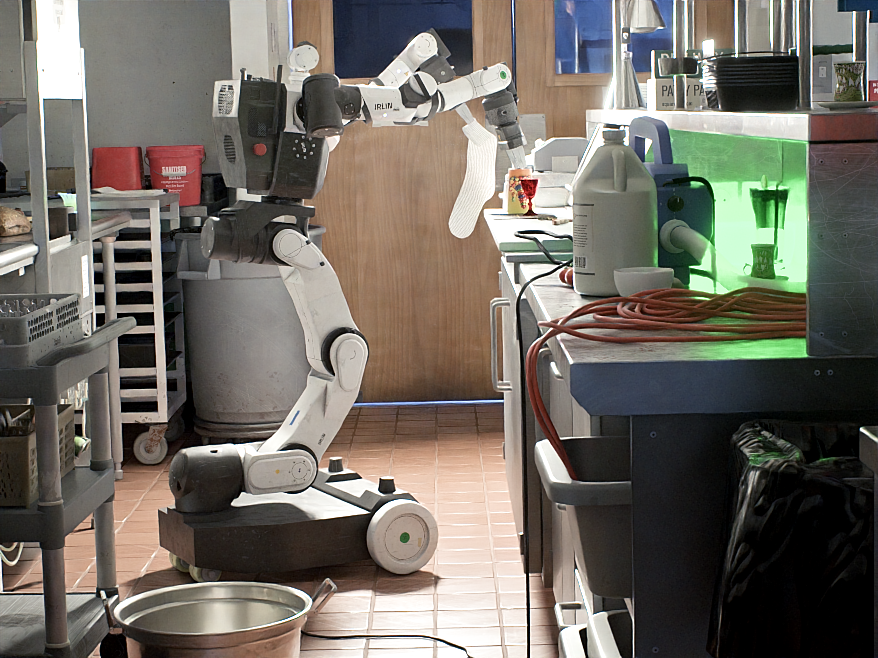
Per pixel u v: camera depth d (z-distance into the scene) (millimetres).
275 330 6699
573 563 3572
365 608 4787
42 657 3805
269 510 5183
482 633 4537
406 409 7935
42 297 4212
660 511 2611
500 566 5195
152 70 8063
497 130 5247
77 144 5645
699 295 3073
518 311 3698
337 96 4927
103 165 7342
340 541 5091
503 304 4801
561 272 3661
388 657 4358
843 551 2179
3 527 3777
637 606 2627
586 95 7898
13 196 6957
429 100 5020
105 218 6147
